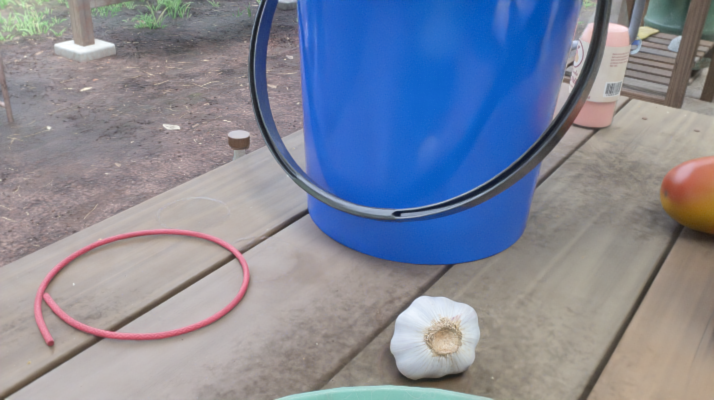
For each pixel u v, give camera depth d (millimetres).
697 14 2338
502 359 494
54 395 445
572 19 538
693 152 845
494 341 512
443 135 533
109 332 492
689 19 2357
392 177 559
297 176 598
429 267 595
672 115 957
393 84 519
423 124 530
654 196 734
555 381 477
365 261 599
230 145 1082
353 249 613
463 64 504
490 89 519
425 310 457
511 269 598
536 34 511
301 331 512
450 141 536
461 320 454
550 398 462
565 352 504
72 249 594
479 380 474
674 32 3444
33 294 536
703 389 476
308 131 612
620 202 719
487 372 480
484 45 499
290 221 658
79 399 443
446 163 546
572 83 892
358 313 534
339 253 608
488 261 608
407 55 505
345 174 581
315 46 554
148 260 584
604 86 865
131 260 583
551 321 536
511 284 578
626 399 465
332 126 570
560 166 793
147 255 591
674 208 645
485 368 485
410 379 470
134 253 593
